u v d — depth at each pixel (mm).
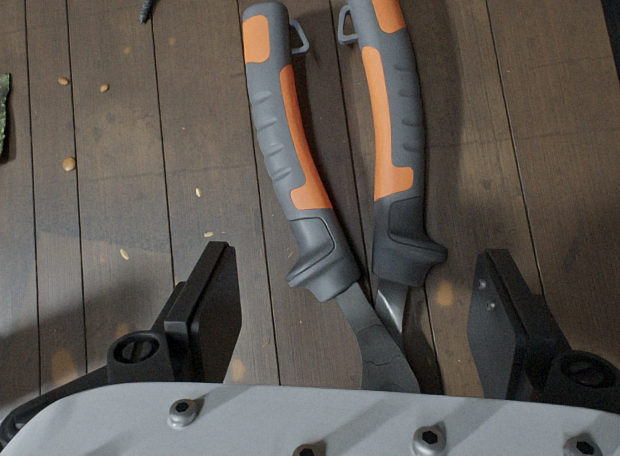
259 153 224
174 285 221
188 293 120
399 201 190
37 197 236
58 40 247
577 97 207
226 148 226
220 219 222
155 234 225
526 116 209
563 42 211
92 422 71
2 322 230
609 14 1081
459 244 206
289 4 232
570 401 91
